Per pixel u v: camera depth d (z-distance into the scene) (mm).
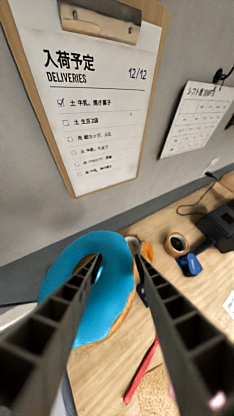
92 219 371
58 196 236
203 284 473
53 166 188
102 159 205
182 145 313
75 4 84
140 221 627
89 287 73
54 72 108
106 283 83
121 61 128
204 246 531
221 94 249
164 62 162
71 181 202
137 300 418
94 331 68
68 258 118
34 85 108
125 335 359
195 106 236
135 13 103
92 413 264
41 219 256
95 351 330
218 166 692
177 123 245
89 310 73
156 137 261
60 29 93
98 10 91
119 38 113
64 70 110
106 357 326
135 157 243
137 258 101
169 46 151
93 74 123
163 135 268
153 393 292
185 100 213
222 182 977
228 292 463
